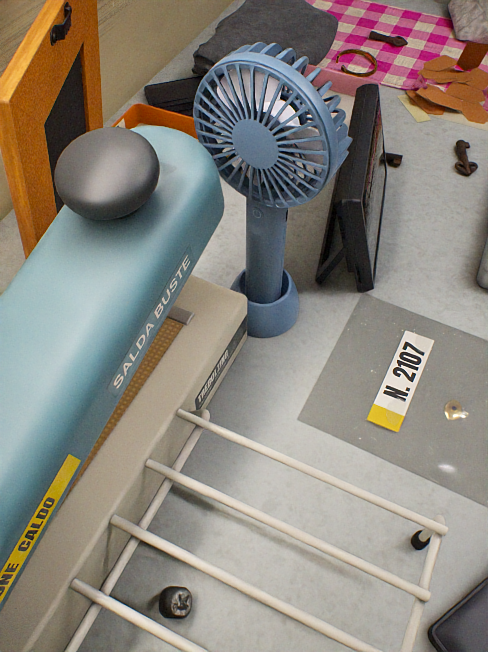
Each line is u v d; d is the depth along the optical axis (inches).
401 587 12.48
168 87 28.22
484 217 23.44
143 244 11.27
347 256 20.42
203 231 12.59
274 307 18.97
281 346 19.53
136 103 26.07
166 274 11.62
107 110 27.99
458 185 24.62
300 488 16.56
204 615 14.55
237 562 15.33
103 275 11.01
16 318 10.79
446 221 23.28
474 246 22.44
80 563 12.78
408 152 25.97
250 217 16.46
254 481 16.67
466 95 28.49
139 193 10.45
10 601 12.27
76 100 16.72
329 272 20.43
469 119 27.49
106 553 13.97
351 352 19.38
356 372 18.90
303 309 20.50
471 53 28.82
